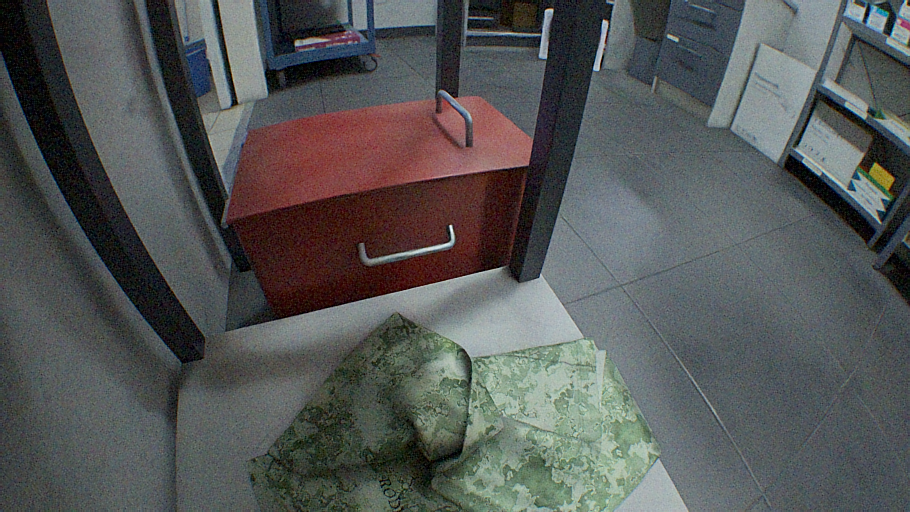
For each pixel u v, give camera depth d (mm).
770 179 1079
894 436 343
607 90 1552
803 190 1072
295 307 409
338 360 348
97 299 221
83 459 152
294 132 426
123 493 181
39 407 127
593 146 1051
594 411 312
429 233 401
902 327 549
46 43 106
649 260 691
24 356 124
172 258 391
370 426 294
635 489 261
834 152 937
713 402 466
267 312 569
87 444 163
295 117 1152
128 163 295
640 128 1221
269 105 1262
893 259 805
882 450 333
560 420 306
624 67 1960
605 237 735
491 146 401
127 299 271
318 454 267
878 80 709
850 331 551
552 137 295
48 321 155
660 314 592
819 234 842
